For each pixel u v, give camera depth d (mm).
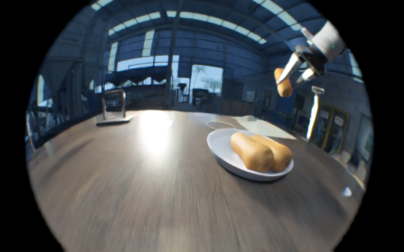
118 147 222
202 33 7755
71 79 2115
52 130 1026
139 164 181
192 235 82
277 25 3201
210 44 8464
